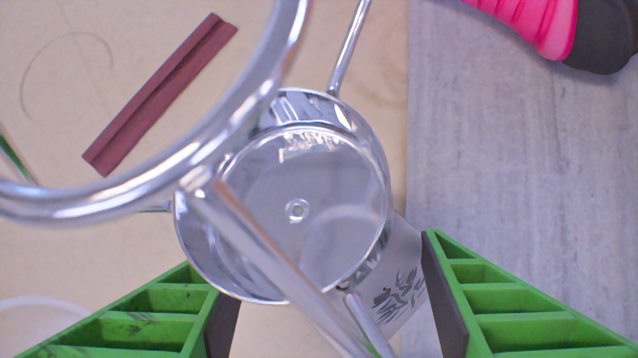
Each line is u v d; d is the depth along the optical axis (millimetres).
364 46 235
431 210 204
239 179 110
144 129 234
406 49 232
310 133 110
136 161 233
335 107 95
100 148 234
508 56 221
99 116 243
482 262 124
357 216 102
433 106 218
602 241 191
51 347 90
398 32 235
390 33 236
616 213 193
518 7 193
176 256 216
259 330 202
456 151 210
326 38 239
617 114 206
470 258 128
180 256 216
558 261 191
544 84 214
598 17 175
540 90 214
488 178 205
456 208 203
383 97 226
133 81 247
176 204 93
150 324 101
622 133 203
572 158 203
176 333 101
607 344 91
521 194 201
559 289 188
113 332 102
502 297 111
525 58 219
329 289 82
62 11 269
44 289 219
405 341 190
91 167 235
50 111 249
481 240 198
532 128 209
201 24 249
